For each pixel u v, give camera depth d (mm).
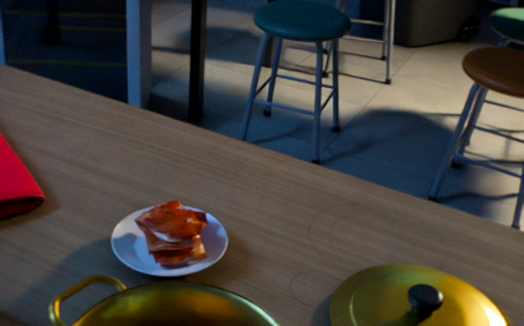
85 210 806
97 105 1034
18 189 787
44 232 765
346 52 3342
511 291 731
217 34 3430
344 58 3275
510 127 2779
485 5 4179
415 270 732
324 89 2961
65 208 806
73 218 791
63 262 724
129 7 2185
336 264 753
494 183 2397
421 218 838
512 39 2378
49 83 1087
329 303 699
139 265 705
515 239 813
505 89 1963
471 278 746
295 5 2404
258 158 933
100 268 720
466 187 2362
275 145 2520
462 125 2127
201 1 2404
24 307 662
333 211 839
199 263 718
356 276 722
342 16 2336
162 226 715
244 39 3396
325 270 743
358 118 2750
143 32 2359
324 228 808
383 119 2758
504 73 2013
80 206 812
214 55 3198
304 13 2340
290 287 716
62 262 724
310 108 2796
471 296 697
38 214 792
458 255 780
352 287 703
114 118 1002
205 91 2865
